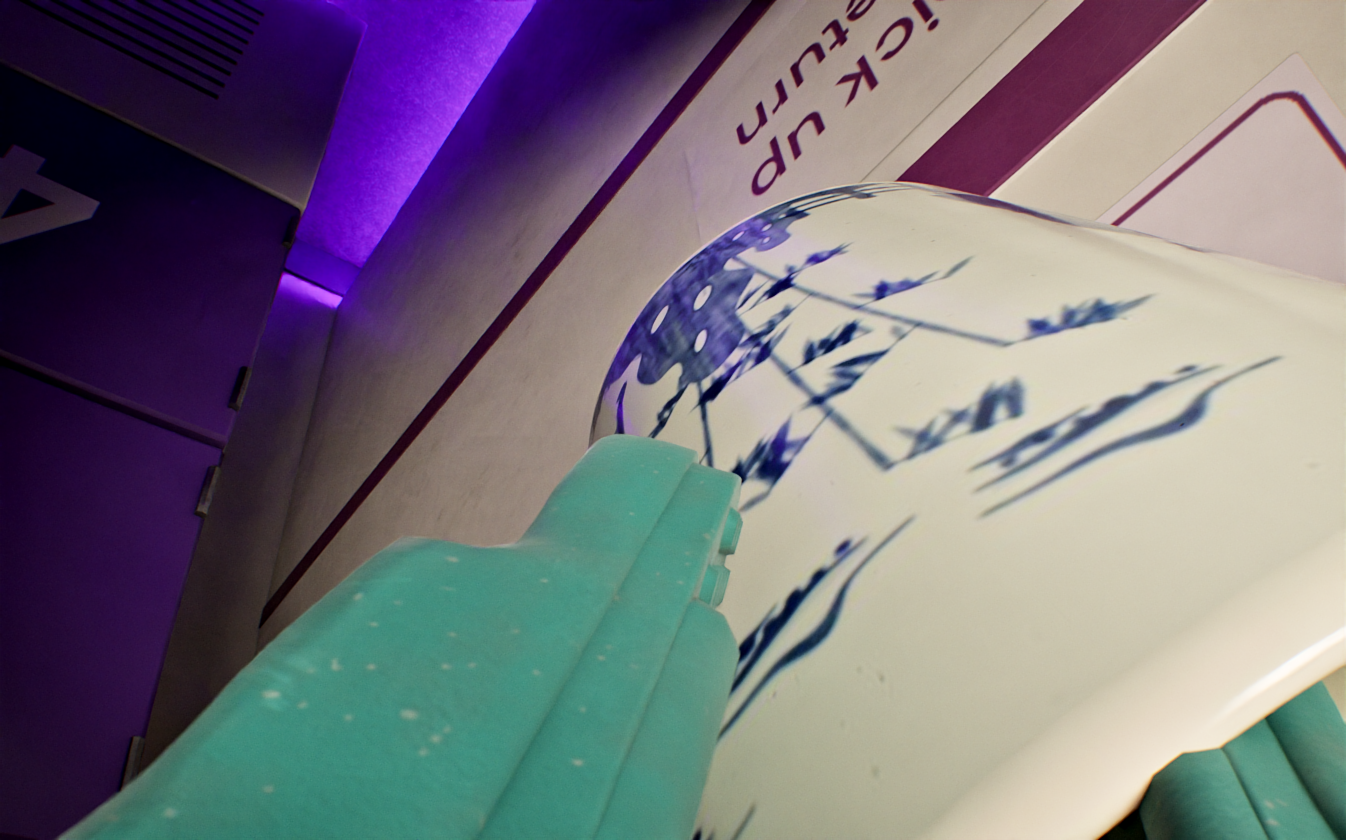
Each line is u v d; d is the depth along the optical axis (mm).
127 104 711
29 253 574
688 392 127
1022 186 274
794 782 58
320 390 1173
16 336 535
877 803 51
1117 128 261
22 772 405
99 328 578
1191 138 265
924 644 56
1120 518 53
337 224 1328
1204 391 60
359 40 990
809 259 136
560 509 51
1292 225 290
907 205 147
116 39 746
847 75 425
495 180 867
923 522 65
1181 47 243
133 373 576
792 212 170
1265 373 59
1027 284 92
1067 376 70
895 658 57
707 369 127
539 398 580
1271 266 90
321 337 1261
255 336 657
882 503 71
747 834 60
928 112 365
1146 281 83
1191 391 61
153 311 614
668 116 579
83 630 464
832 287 119
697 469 60
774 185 441
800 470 85
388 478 781
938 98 363
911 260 114
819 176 412
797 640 67
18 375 522
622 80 681
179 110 746
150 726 829
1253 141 266
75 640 459
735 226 182
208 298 650
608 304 548
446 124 1228
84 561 486
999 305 89
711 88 546
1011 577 55
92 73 705
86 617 469
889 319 99
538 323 632
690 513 53
